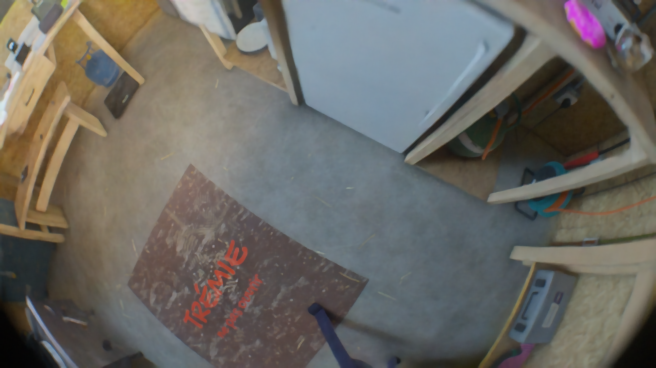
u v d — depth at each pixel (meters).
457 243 0.825
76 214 0.811
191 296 0.720
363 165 0.994
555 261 0.466
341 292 0.763
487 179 0.910
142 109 1.129
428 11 0.352
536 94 0.792
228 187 0.955
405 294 0.746
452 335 0.620
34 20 0.481
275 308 0.728
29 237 0.388
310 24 0.559
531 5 0.224
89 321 0.388
